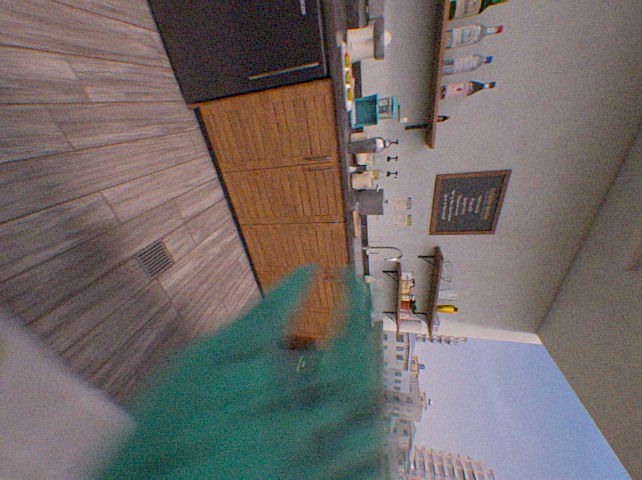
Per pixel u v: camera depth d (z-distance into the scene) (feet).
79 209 2.794
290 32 3.348
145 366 3.559
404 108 5.228
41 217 2.481
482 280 7.079
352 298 0.312
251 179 4.802
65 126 2.674
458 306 7.790
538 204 5.656
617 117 4.552
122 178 3.261
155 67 3.750
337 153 4.147
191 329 4.424
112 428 0.812
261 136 4.458
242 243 6.045
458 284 7.339
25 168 2.372
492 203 5.859
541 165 5.230
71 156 2.725
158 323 3.771
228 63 3.723
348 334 0.257
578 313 6.012
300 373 6.355
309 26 3.267
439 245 6.784
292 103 3.895
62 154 2.648
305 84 3.754
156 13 3.580
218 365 0.190
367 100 4.717
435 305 7.087
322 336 7.033
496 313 7.604
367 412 0.168
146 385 3.574
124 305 3.275
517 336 7.912
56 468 0.672
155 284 3.726
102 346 3.014
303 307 6.526
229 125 4.317
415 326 7.925
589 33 4.071
